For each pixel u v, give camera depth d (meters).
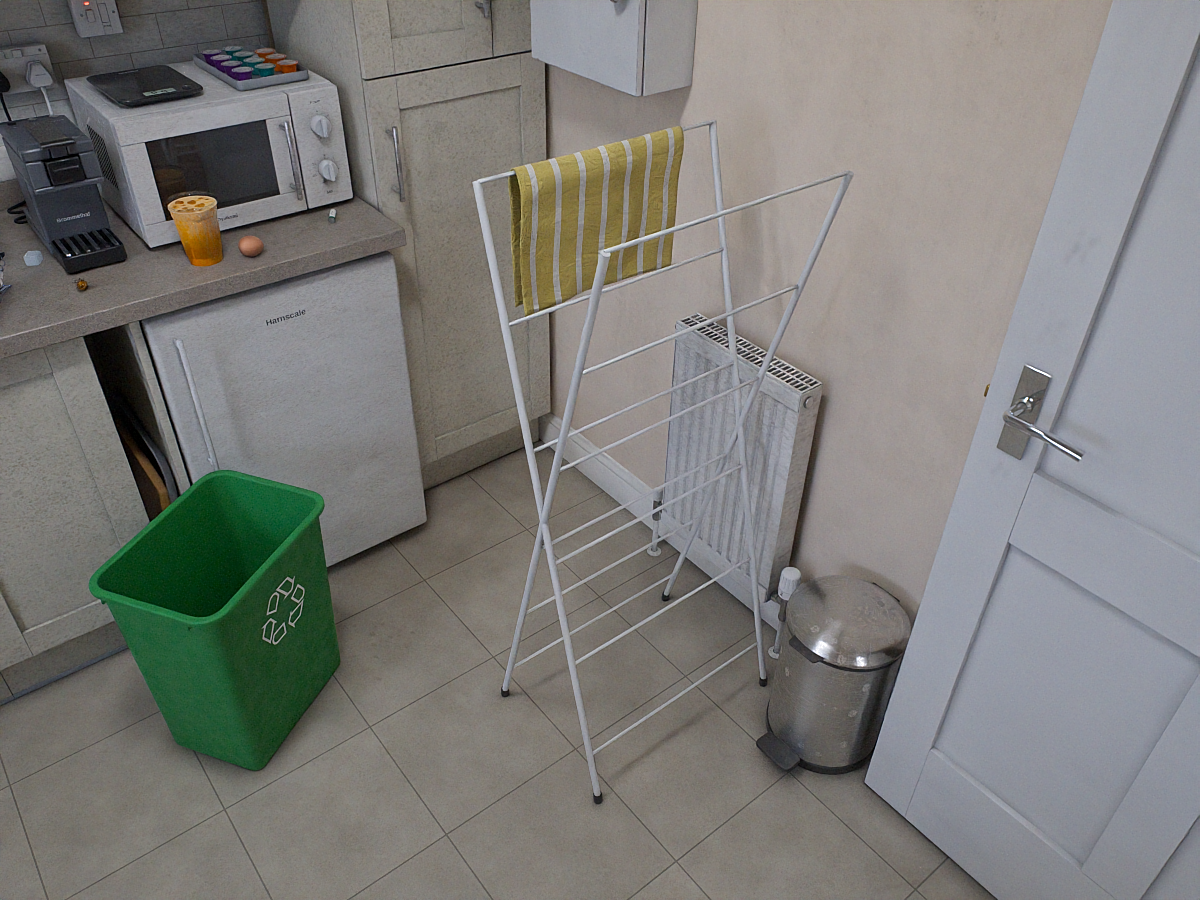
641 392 2.486
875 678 1.856
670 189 1.683
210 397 2.007
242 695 1.864
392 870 1.845
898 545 1.950
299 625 2.008
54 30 2.020
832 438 1.987
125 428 2.297
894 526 1.939
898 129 1.594
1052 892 1.692
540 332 2.666
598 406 2.683
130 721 2.112
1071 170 1.197
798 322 1.942
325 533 2.391
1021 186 1.461
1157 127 1.102
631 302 2.375
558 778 2.015
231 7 2.214
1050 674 1.533
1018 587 1.520
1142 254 1.180
